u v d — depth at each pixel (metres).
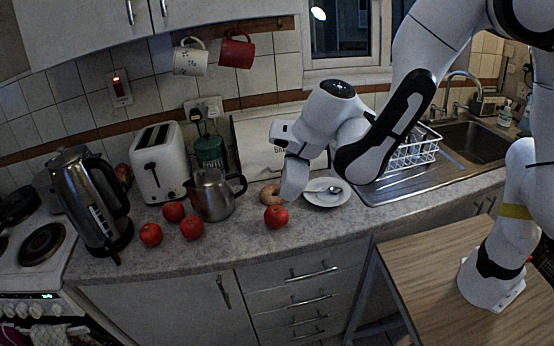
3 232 0.708
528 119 0.950
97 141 0.957
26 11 0.436
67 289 0.564
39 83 0.769
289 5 0.595
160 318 0.736
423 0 0.301
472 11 0.260
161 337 0.814
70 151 0.533
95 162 0.522
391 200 0.706
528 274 0.475
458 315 0.455
